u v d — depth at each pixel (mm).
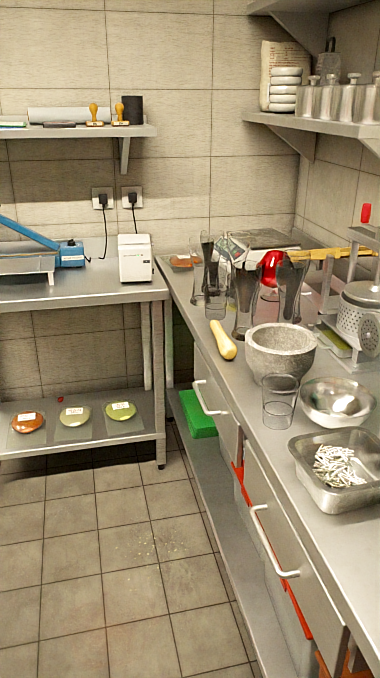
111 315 2313
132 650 1508
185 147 2070
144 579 1728
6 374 2322
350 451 939
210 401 1413
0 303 1720
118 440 2106
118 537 1890
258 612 1403
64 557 1808
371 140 1339
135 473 2207
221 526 1680
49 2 1762
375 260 1572
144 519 1970
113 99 1936
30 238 1999
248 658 1488
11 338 2254
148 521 1961
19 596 1668
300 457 893
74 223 2101
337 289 1808
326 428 1079
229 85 2006
